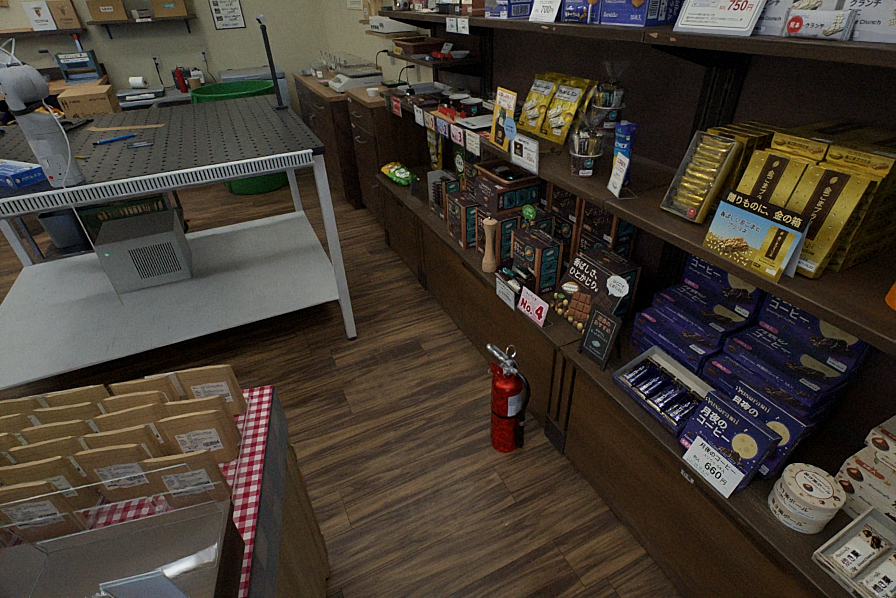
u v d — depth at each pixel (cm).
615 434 132.7
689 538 116.2
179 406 78.6
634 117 145.9
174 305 211.7
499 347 188.8
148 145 183.0
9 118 362.4
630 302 148.5
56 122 141.1
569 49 163.5
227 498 76.4
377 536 142.8
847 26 72.4
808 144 86.7
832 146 83.4
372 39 347.8
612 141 156.9
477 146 171.7
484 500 151.2
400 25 256.3
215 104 245.7
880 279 84.9
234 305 209.7
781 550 89.8
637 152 148.6
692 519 113.3
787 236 82.7
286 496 98.7
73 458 70.6
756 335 117.7
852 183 78.7
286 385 199.1
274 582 76.5
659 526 125.8
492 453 166.2
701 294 133.6
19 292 227.0
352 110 300.1
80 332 197.5
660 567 130.4
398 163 274.1
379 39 334.7
